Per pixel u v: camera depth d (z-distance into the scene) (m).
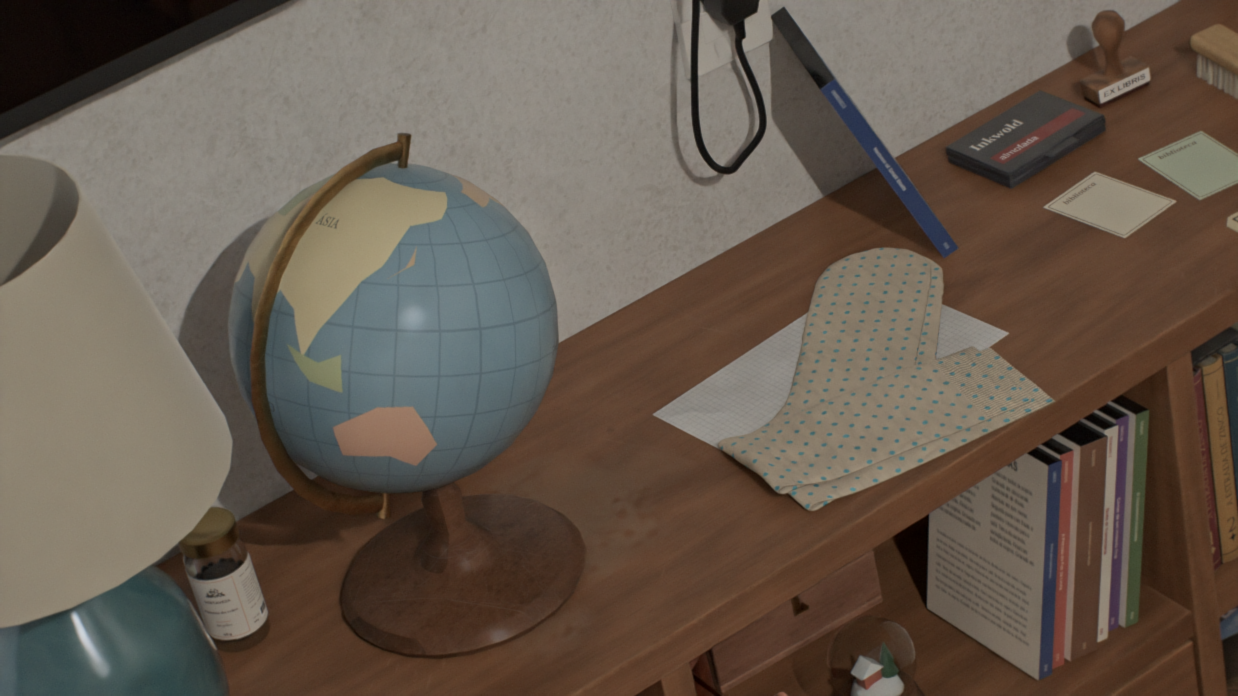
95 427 1.744
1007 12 2.521
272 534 2.220
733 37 2.346
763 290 2.370
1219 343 2.323
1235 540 2.409
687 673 2.068
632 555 2.117
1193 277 2.272
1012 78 2.552
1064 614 2.334
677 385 2.282
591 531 2.149
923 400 2.191
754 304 2.355
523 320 1.950
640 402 2.273
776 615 2.402
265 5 2.017
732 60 2.366
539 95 2.269
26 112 1.941
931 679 2.370
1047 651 2.334
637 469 2.201
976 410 2.175
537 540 2.117
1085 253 2.327
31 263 1.903
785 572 2.077
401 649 2.065
